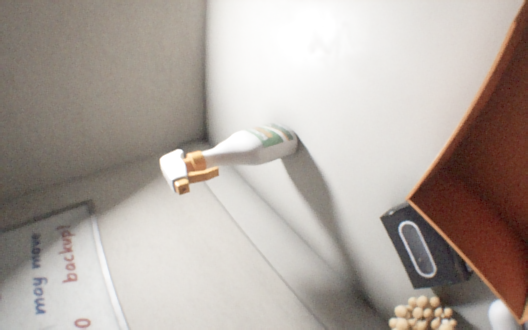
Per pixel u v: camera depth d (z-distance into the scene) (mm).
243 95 541
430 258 247
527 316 99
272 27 403
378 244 349
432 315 251
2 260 347
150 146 702
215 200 601
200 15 573
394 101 272
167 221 532
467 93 197
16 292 309
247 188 622
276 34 401
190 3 540
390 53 255
